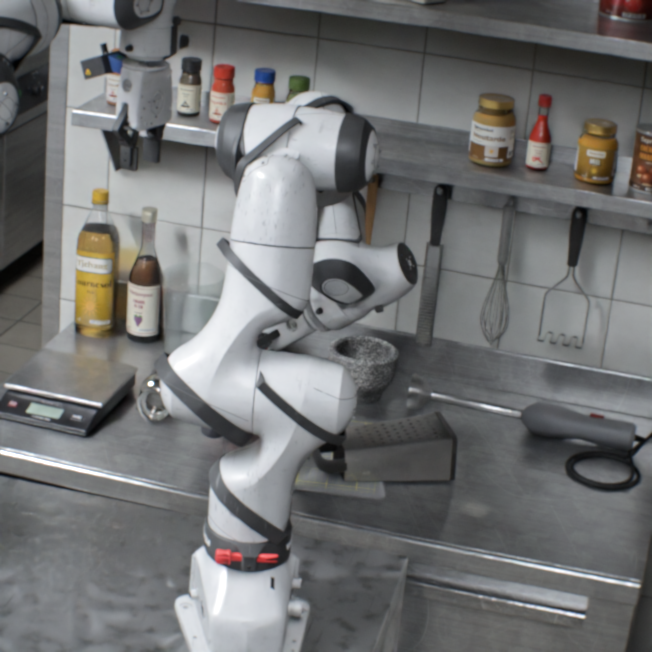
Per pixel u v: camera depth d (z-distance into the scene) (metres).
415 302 3.054
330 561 2.338
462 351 3.042
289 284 2.006
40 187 5.715
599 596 2.432
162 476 2.610
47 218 3.199
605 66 2.804
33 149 5.591
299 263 2.010
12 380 2.800
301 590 2.255
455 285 3.021
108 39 3.036
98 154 3.124
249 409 2.020
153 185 3.115
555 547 2.500
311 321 2.570
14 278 5.839
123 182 3.130
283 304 2.003
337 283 2.441
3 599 2.154
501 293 2.955
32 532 2.333
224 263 3.132
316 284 2.449
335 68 2.938
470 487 2.669
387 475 2.648
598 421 2.835
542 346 3.016
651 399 2.974
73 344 3.077
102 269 3.055
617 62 2.796
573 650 2.503
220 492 2.074
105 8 2.355
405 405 2.952
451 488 2.660
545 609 2.453
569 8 2.687
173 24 2.477
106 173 3.133
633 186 2.756
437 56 2.880
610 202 2.722
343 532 2.512
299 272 2.013
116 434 2.736
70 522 2.372
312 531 2.526
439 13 2.547
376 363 2.891
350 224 2.464
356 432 2.673
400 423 2.724
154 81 2.499
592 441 2.842
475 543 2.493
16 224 5.564
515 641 2.525
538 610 2.456
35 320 5.488
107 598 2.186
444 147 2.901
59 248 3.215
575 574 2.431
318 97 2.174
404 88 2.917
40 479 2.632
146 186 3.120
